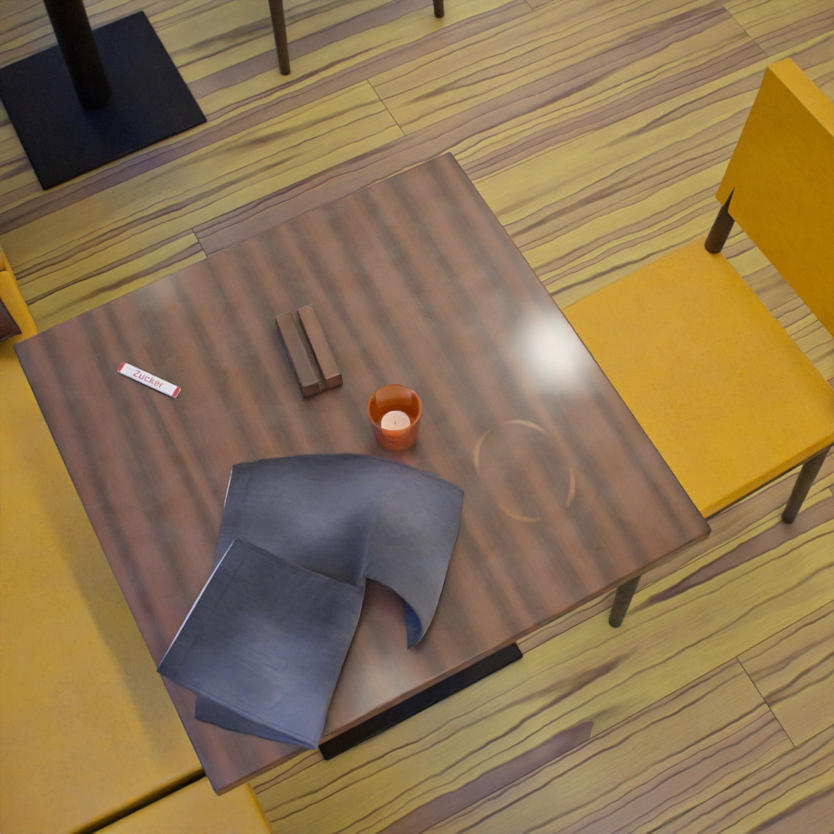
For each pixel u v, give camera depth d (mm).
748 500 2491
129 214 2817
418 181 1921
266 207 2821
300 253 1864
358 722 1568
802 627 2373
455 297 1827
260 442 1726
